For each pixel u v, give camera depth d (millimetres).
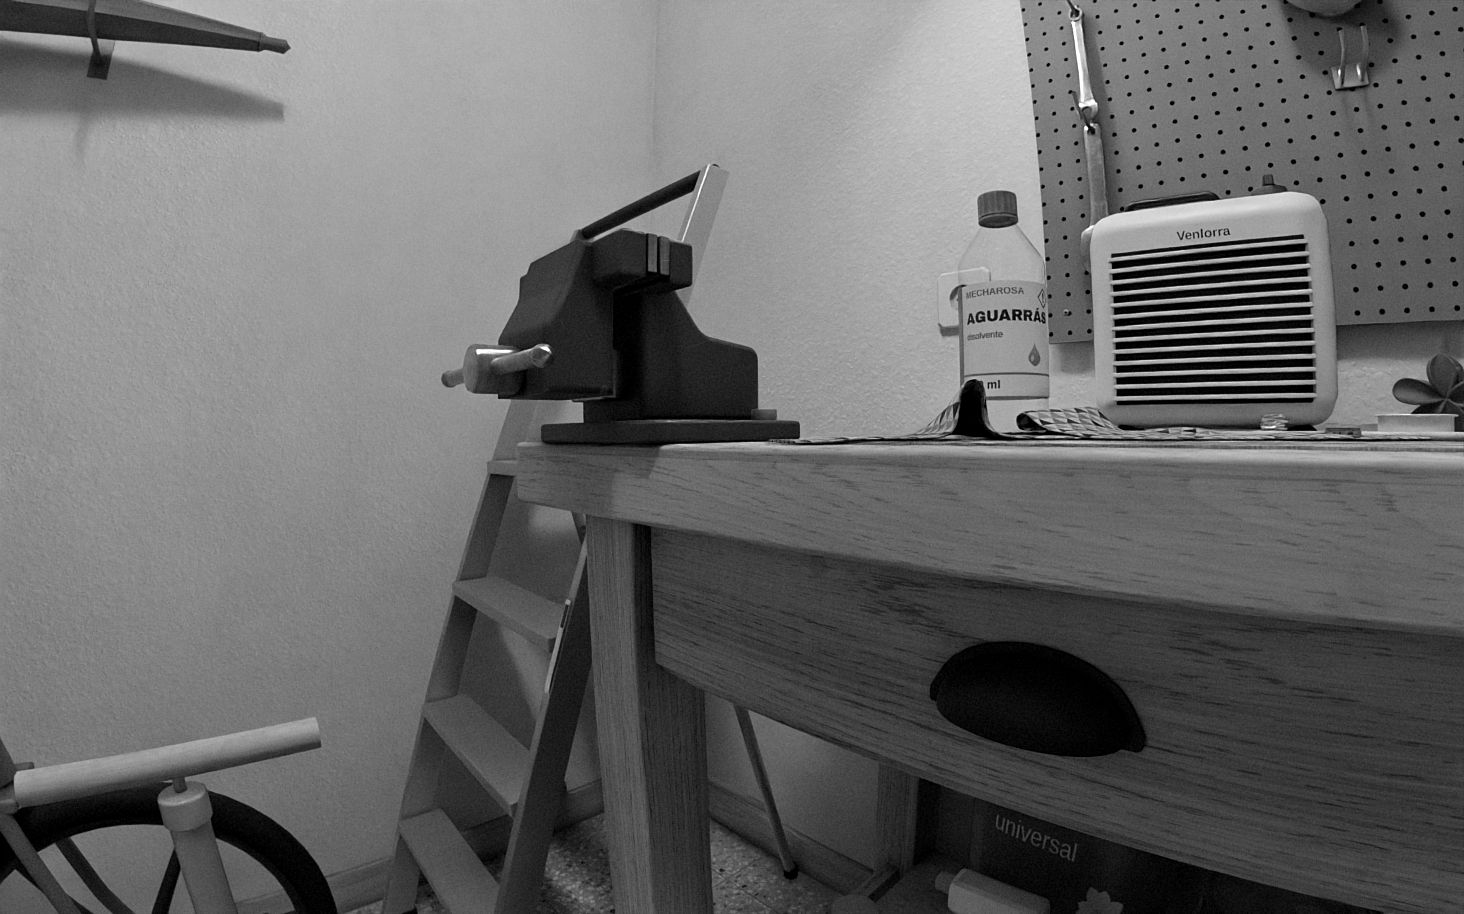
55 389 618
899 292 939
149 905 653
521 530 1183
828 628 339
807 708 352
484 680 1119
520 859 672
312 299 890
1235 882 472
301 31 824
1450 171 430
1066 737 224
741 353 445
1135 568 179
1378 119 472
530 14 1135
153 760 374
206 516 779
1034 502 203
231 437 807
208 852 393
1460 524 116
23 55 526
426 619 1041
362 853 922
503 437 1066
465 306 1089
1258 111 559
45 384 607
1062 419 327
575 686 739
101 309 659
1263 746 190
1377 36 457
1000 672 253
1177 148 628
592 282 357
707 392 422
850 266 1002
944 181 874
